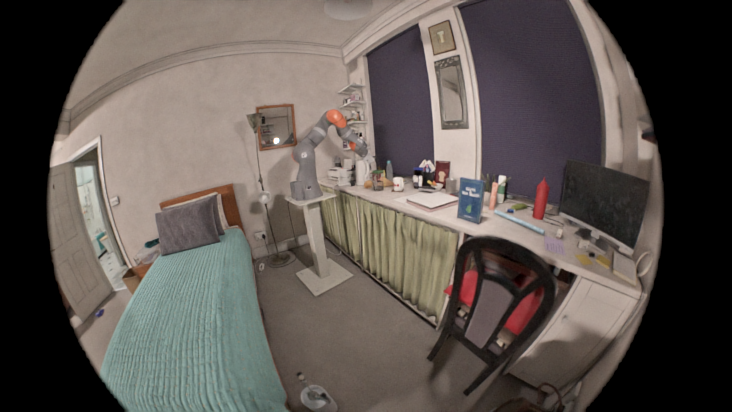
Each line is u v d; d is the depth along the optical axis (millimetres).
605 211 277
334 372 799
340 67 2099
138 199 1108
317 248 1606
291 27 1294
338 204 1891
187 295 659
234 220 1821
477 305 494
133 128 889
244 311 718
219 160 1643
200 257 1050
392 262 1317
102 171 666
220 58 1284
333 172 2152
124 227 994
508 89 782
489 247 415
